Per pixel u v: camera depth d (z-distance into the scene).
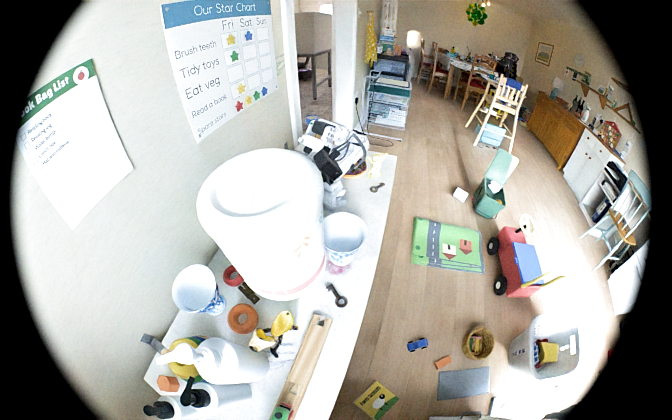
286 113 0.730
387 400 0.628
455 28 3.189
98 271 0.204
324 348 0.345
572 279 0.868
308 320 0.385
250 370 0.231
